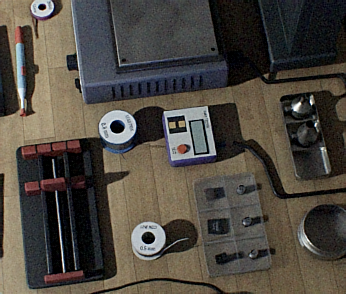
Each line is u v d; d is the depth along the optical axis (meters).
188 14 1.202
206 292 1.117
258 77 1.247
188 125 1.187
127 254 1.137
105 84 1.173
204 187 1.176
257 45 1.268
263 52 1.264
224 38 1.273
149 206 1.165
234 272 1.128
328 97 1.234
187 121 1.190
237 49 1.266
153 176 1.182
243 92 1.236
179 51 1.178
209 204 1.166
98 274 1.114
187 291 1.117
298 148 1.200
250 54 1.262
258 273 1.127
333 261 1.135
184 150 1.168
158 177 1.182
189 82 1.201
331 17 1.140
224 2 1.299
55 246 1.129
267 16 1.248
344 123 1.217
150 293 1.116
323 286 1.121
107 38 1.200
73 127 1.212
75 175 1.170
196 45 1.182
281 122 1.217
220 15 1.289
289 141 1.204
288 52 1.222
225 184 1.178
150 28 1.192
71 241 1.132
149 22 1.196
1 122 1.215
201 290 1.118
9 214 1.159
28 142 1.202
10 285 1.119
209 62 1.184
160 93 1.218
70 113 1.221
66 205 1.153
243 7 1.295
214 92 1.236
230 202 1.168
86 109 1.224
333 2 1.108
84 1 1.224
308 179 1.173
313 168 1.188
